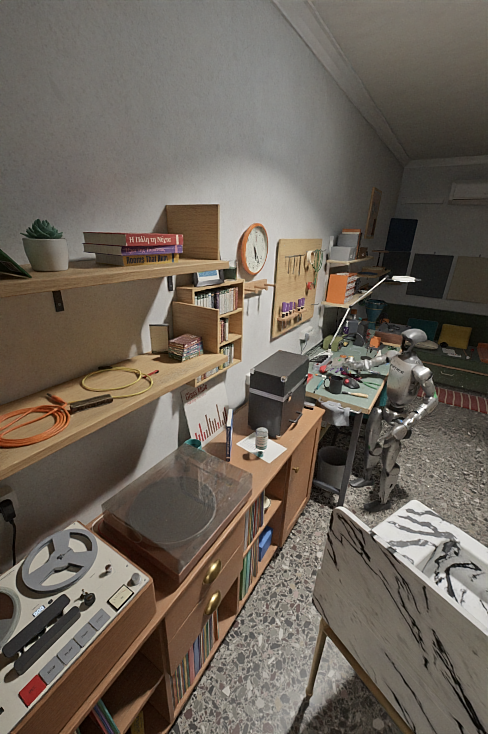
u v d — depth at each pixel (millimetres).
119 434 1198
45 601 767
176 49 1012
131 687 1010
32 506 971
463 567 1117
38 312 853
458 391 4173
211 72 1154
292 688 1398
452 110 2613
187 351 1128
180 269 886
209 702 1347
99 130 873
